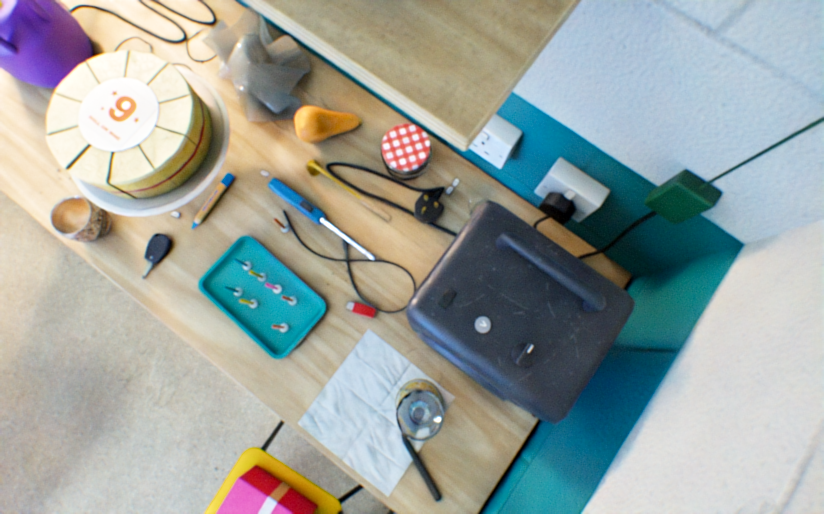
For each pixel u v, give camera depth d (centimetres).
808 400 33.6
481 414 78.8
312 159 85.0
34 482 155.6
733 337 46.6
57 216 80.1
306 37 31.1
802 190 44.6
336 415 78.5
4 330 165.8
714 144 46.7
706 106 43.5
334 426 78.3
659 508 40.3
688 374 49.5
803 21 32.3
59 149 69.3
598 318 52.5
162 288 83.0
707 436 40.7
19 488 155.2
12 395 161.3
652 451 46.4
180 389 161.9
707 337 50.9
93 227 79.4
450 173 87.7
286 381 79.8
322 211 86.1
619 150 57.2
